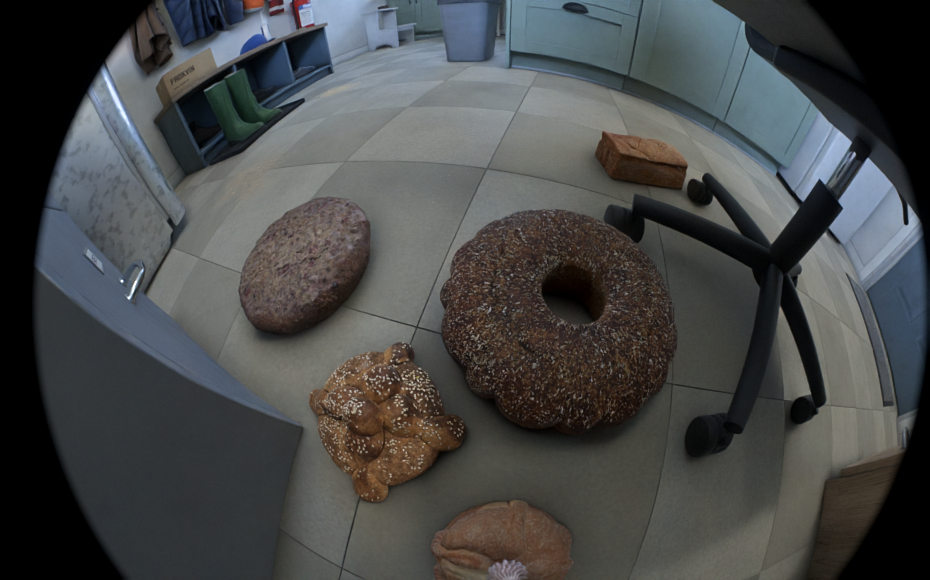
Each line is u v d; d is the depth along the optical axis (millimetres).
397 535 204
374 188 442
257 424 180
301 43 967
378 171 469
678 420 254
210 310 328
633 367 206
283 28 802
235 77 523
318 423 234
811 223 139
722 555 141
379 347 305
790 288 210
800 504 126
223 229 433
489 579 134
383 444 220
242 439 158
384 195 430
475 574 147
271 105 963
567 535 178
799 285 357
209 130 716
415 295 336
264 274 301
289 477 222
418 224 393
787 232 187
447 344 241
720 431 197
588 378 202
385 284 344
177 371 95
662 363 212
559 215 288
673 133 656
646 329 221
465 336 231
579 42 690
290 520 194
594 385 200
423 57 1148
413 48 1481
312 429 255
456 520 195
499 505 203
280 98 997
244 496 144
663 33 487
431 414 242
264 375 281
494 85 741
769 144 590
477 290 243
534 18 640
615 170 440
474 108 616
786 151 543
